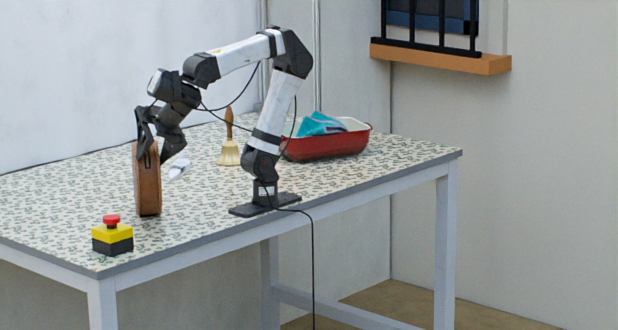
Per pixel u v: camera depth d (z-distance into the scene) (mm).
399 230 4839
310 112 4385
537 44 4237
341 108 4505
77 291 3747
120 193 3236
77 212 3085
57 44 3480
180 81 2886
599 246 4238
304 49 3014
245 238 3024
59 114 3529
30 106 3464
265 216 3048
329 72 4423
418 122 4663
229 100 4017
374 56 4555
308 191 3231
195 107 2917
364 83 4576
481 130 4475
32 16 3407
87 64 3580
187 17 3832
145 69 3743
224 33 3950
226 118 3465
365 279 4786
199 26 3870
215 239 2935
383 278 4870
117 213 3074
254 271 4315
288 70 3018
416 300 4677
